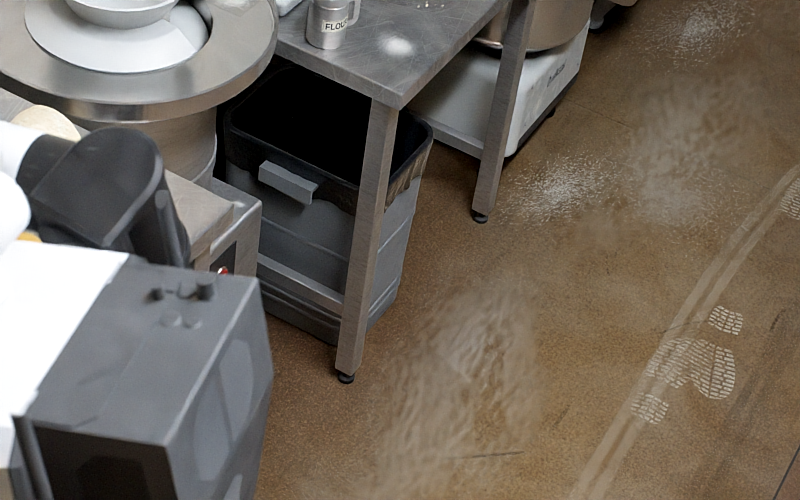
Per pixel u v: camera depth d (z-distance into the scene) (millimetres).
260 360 1386
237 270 2977
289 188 3146
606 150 4007
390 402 3288
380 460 3171
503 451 3231
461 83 3713
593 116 4105
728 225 3854
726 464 3285
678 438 3321
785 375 3500
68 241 1468
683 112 4170
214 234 2248
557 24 3620
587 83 4208
